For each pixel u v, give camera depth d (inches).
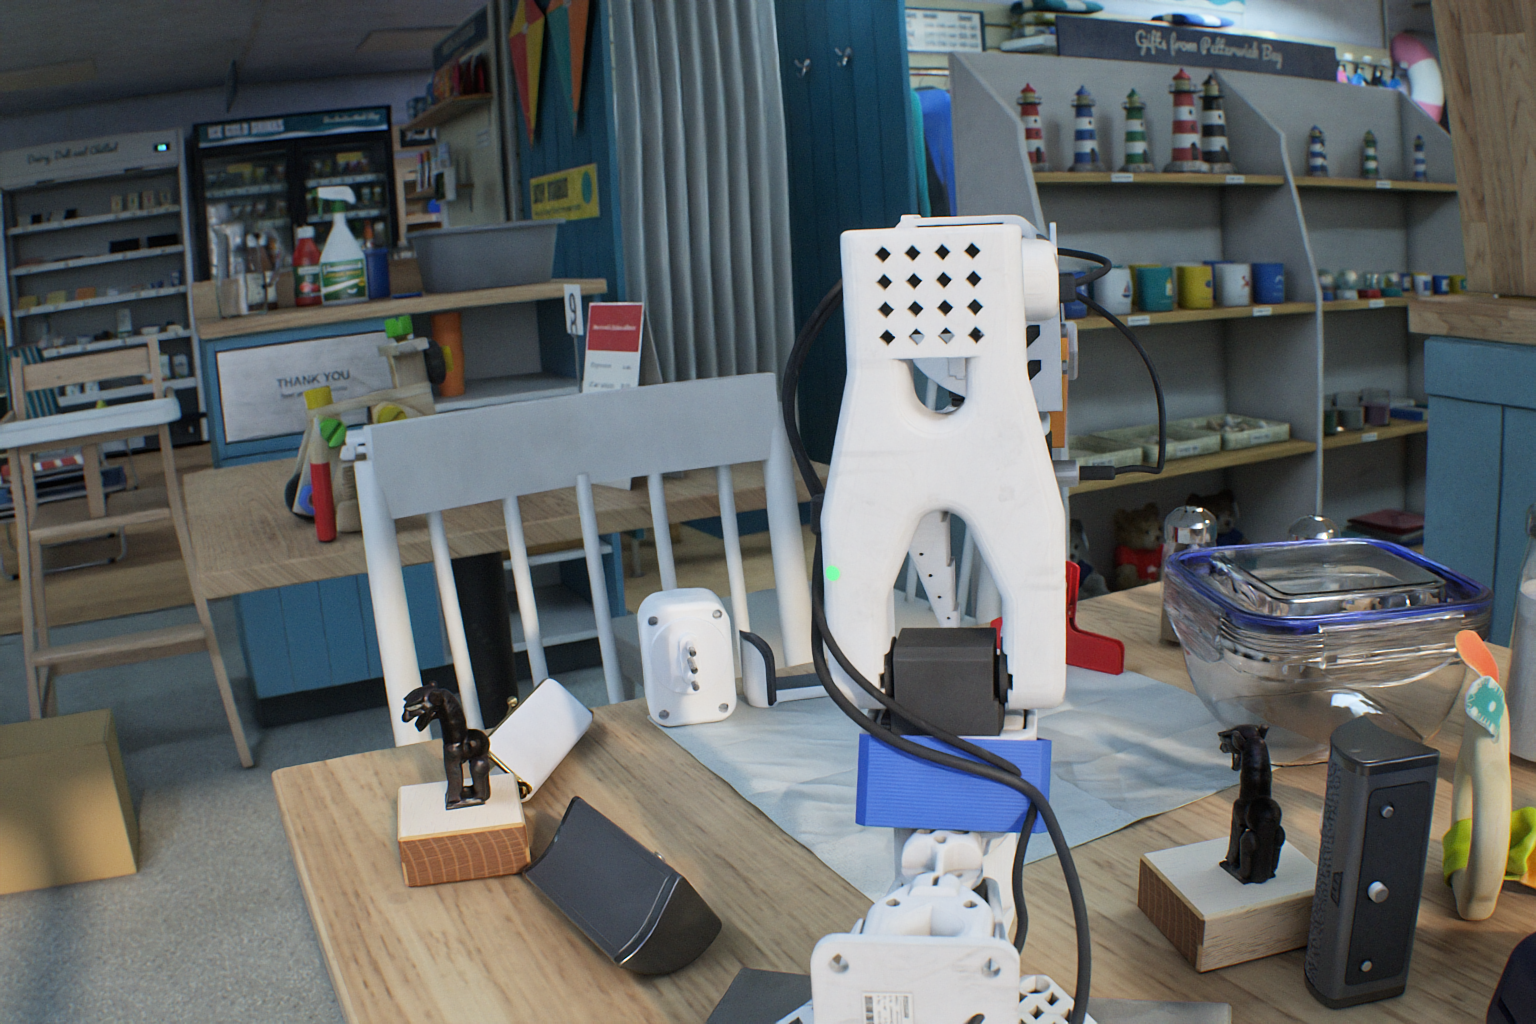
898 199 167.31
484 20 177.28
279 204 310.51
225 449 105.40
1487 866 17.18
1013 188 103.59
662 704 28.85
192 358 320.53
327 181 314.33
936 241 14.12
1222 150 116.18
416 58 321.87
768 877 22.01
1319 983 16.62
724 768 26.63
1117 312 106.22
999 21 209.47
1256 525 126.68
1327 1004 16.46
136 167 287.97
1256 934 17.85
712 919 19.28
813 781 25.79
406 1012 18.06
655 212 152.86
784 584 48.18
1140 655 31.81
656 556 168.05
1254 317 122.49
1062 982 18.08
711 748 27.74
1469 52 48.91
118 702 120.29
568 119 157.52
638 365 55.95
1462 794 19.26
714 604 28.68
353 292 111.47
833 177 181.22
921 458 14.69
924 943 12.18
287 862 86.23
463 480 42.56
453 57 195.81
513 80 176.29
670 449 46.20
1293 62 126.05
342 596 111.34
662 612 28.45
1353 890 15.99
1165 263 121.71
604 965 19.37
